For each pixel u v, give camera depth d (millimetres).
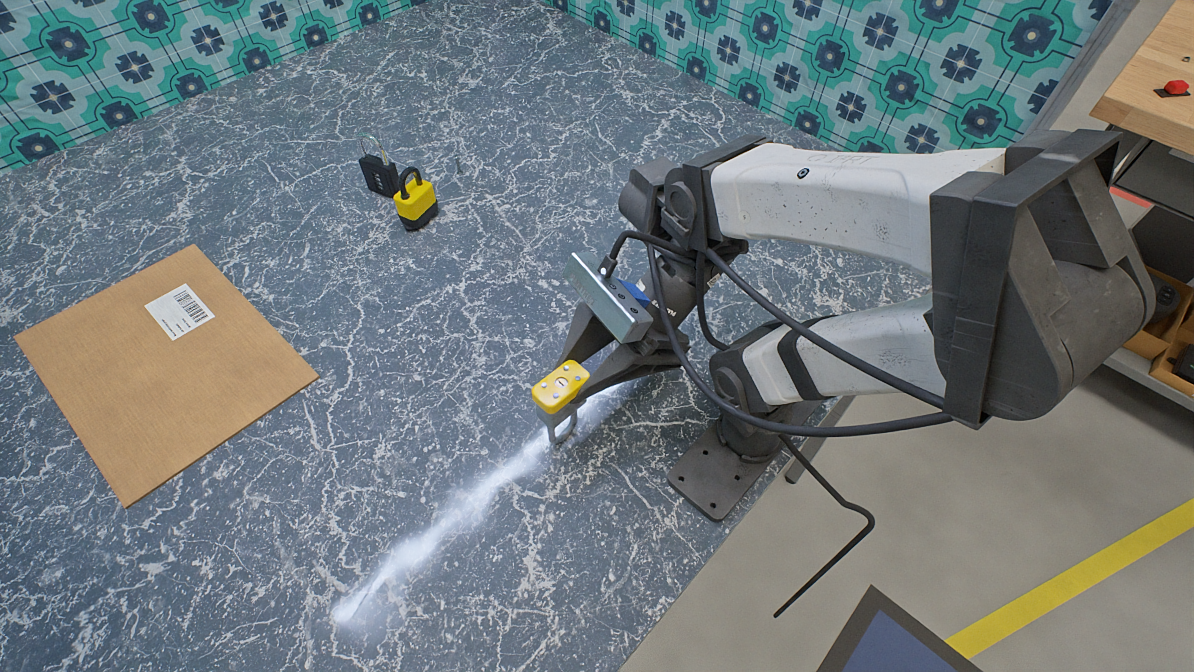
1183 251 1894
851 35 844
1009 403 314
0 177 874
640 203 568
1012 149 317
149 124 955
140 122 958
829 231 390
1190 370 1529
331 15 1090
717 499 605
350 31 1131
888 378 369
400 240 820
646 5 1053
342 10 1099
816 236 401
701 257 499
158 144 927
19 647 524
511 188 888
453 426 657
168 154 914
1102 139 296
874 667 1322
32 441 636
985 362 309
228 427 647
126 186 870
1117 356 1591
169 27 925
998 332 300
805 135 980
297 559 572
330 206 856
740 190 435
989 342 302
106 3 856
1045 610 1406
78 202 848
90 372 683
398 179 851
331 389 681
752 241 835
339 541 583
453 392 683
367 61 1077
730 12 950
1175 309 1611
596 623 545
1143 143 1199
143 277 767
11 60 819
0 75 819
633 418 668
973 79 773
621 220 853
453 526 594
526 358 712
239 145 930
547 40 1134
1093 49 663
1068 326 292
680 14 1016
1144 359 1588
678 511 608
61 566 564
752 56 969
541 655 529
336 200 864
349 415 662
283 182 883
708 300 771
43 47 834
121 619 539
